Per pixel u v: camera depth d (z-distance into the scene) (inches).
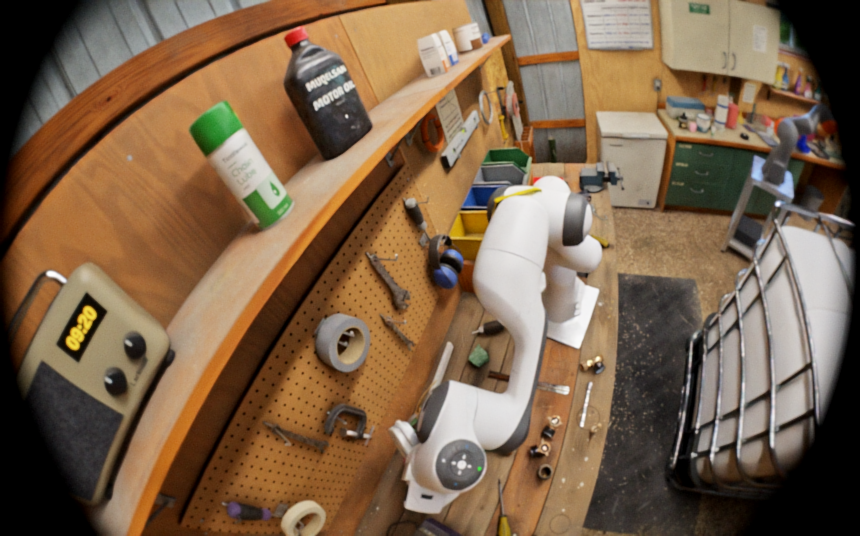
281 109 16.82
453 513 24.48
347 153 16.89
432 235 35.85
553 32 76.76
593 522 34.25
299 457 18.23
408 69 29.67
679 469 30.29
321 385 20.88
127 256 9.01
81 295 4.78
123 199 8.56
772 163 33.10
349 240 23.25
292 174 18.57
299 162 18.97
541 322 15.31
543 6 70.23
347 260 23.20
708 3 30.13
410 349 31.18
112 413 5.07
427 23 32.29
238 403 14.90
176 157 11.03
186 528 8.60
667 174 71.81
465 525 22.94
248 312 9.24
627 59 65.83
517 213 15.78
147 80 10.94
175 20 11.80
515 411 14.41
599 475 41.28
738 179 52.84
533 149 111.36
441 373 38.42
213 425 12.93
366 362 25.94
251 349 16.23
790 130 23.80
